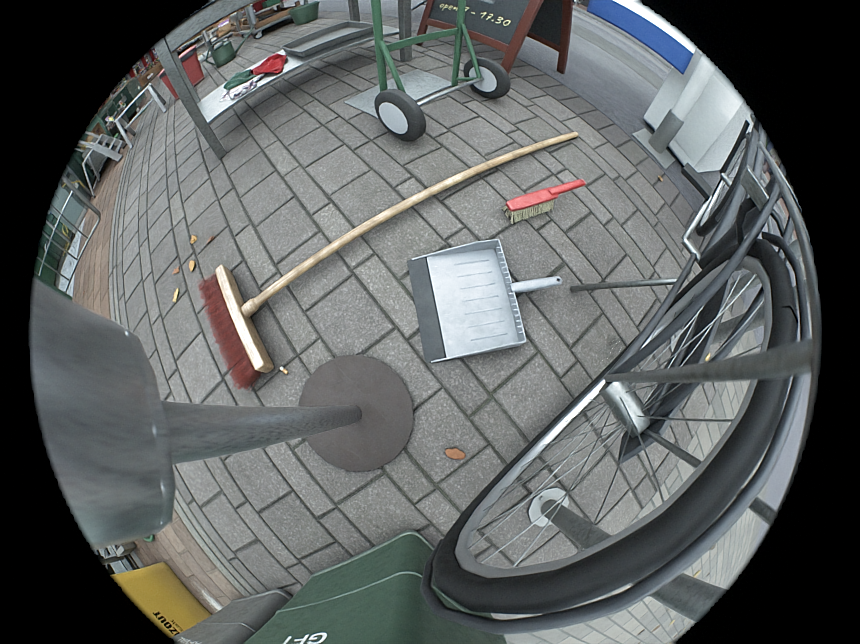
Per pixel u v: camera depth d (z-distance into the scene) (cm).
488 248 76.1
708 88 30.0
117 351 6.5
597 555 11.5
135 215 82.8
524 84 95.0
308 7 104.2
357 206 79.1
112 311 73.2
